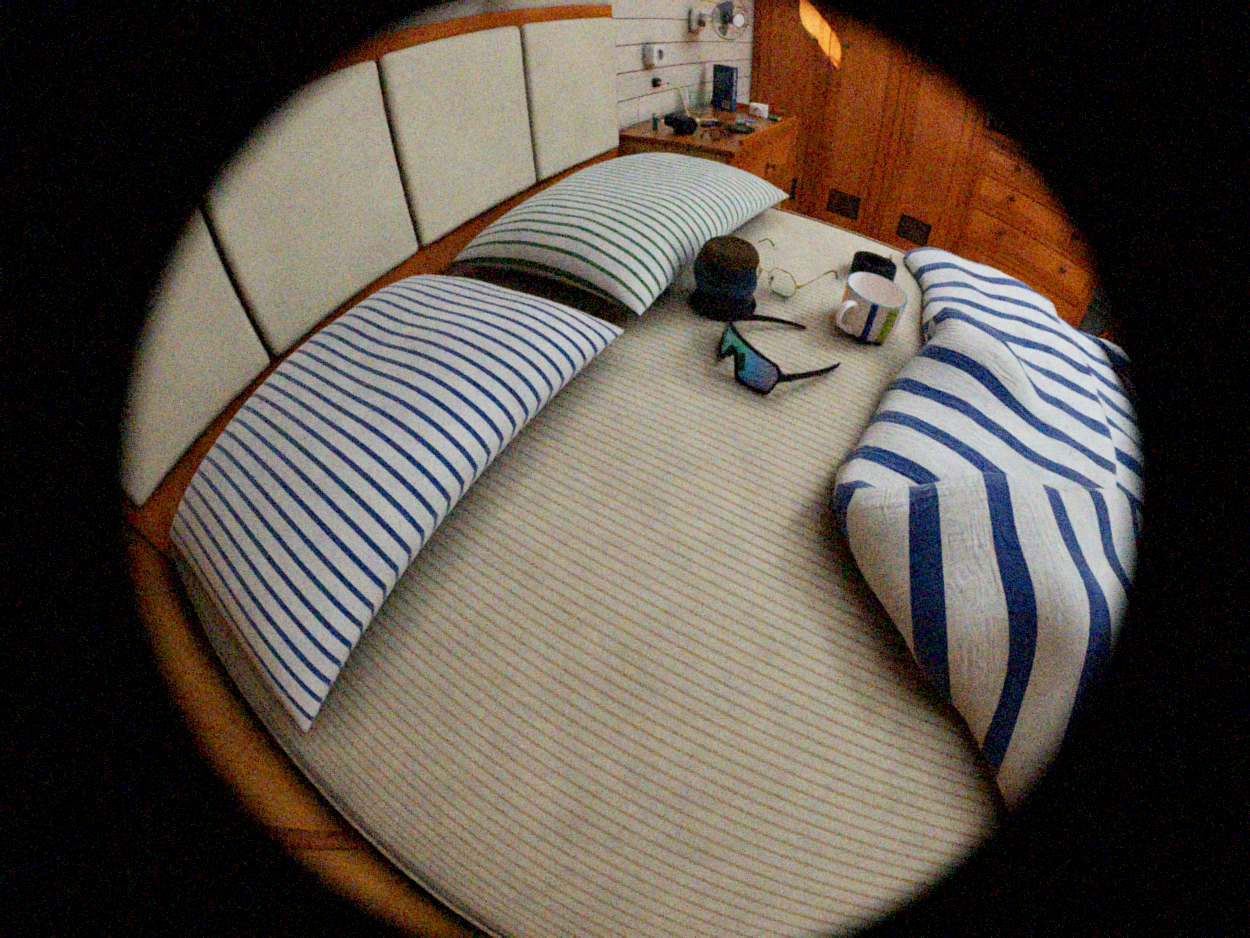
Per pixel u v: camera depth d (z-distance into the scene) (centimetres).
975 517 38.1
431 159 68.0
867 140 156.6
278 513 39.2
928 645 36.5
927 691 39.0
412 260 79.9
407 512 43.4
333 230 59.5
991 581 35.0
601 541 50.2
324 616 37.5
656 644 43.6
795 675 41.3
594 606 46.0
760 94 164.9
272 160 43.5
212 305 46.6
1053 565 32.1
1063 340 66.4
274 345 59.7
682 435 58.6
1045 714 28.3
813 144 171.7
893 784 33.9
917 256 83.8
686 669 42.1
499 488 54.4
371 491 42.0
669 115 108.9
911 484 47.6
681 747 37.8
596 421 60.0
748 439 58.1
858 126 153.9
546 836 33.3
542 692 41.1
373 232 66.4
